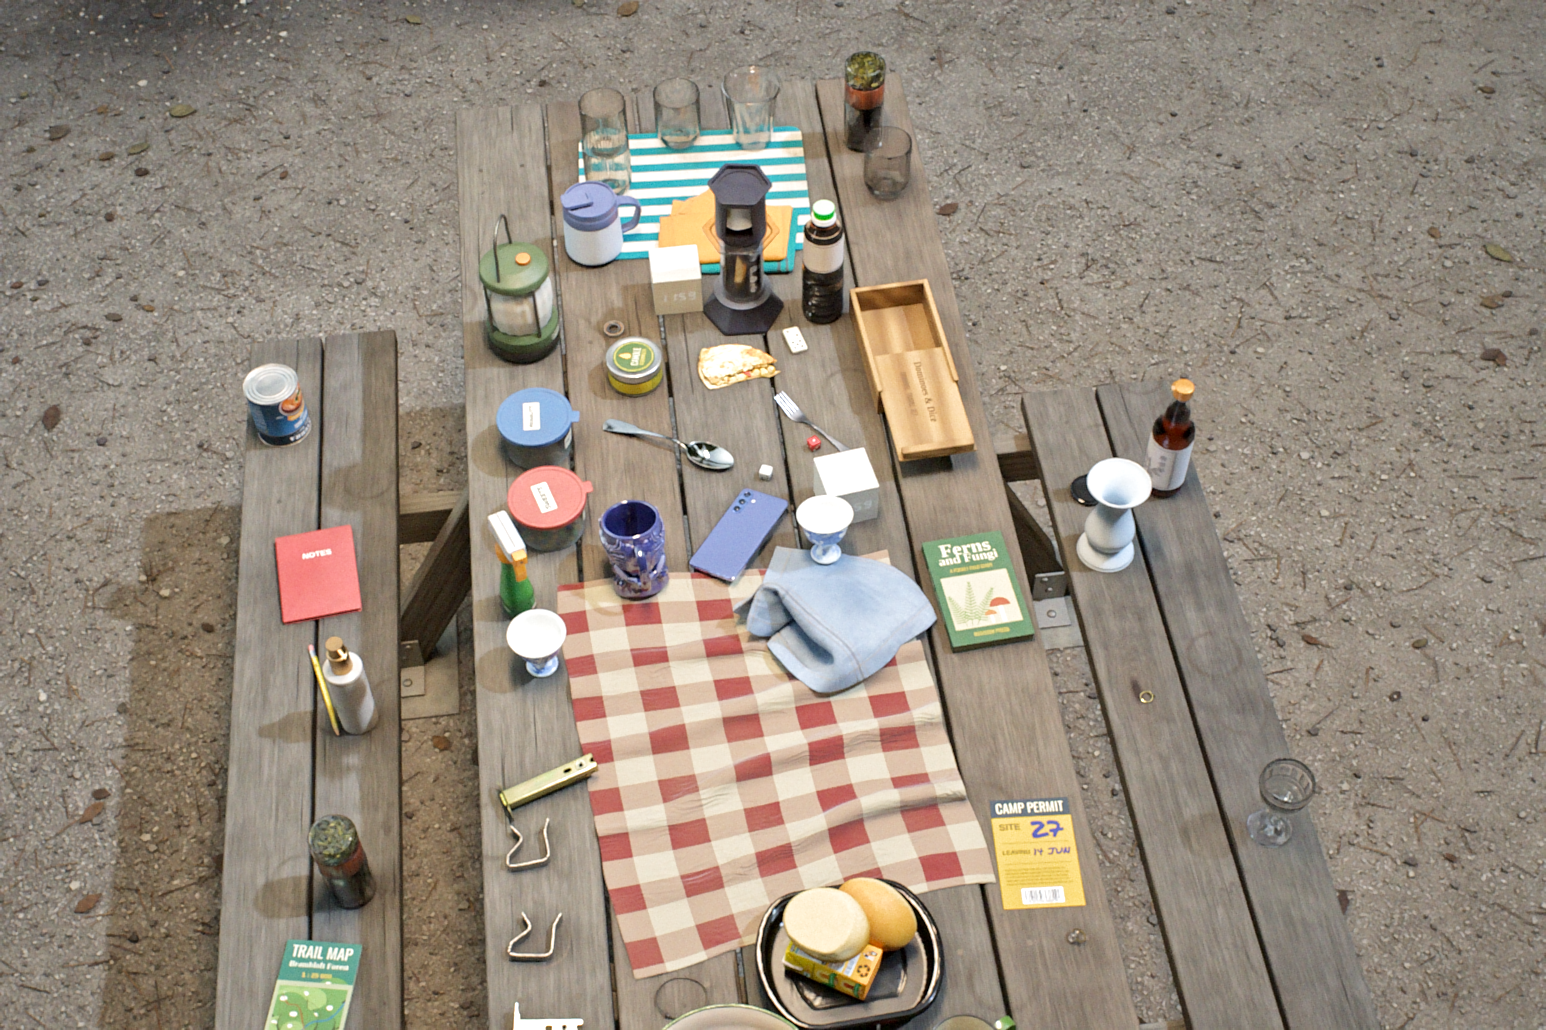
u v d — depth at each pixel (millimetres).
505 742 2552
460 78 4506
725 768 2510
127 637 3560
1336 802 3336
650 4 4667
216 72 4526
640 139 3259
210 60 4553
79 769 3391
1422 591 3604
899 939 2321
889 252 3098
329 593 3067
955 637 2628
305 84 4498
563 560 2732
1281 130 4378
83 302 4078
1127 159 4320
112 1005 3126
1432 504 3728
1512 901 3221
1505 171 4292
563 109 3313
